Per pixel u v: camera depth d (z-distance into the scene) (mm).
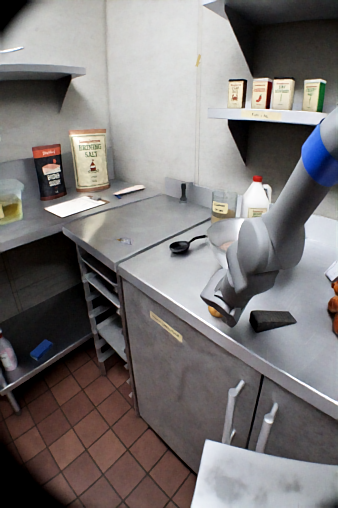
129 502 910
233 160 1241
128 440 1150
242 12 849
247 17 892
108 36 1603
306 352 533
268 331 588
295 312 651
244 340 562
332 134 188
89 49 1559
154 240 1004
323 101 824
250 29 953
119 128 1785
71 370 1476
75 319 1563
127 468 1036
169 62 1331
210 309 634
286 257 294
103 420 1226
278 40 943
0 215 1045
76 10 1402
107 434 1165
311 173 212
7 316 1538
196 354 684
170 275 785
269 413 515
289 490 295
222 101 1190
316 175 209
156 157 1606
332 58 839
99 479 976
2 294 1484
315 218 1037
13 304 1559
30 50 1267
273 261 293
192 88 1282
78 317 1581
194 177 1439
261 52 1002
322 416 461
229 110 923
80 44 1500
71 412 1241
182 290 718
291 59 935
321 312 651
